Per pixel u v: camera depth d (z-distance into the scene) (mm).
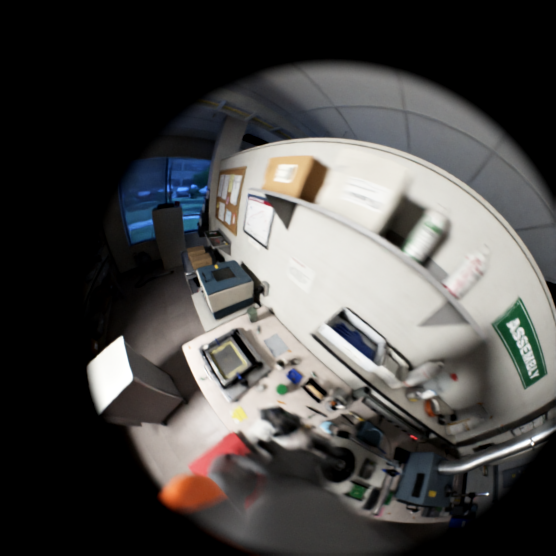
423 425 356
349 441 571
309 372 836
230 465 223
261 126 301
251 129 556
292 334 995
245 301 948
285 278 774
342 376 885
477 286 271
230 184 686
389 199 192
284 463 65
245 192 647
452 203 217
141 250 813
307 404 675
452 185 187
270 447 106
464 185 159
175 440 376
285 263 719
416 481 320
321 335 483
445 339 403
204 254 1037
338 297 617
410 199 285
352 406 771
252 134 682
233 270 848
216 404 437
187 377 861
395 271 426
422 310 423
